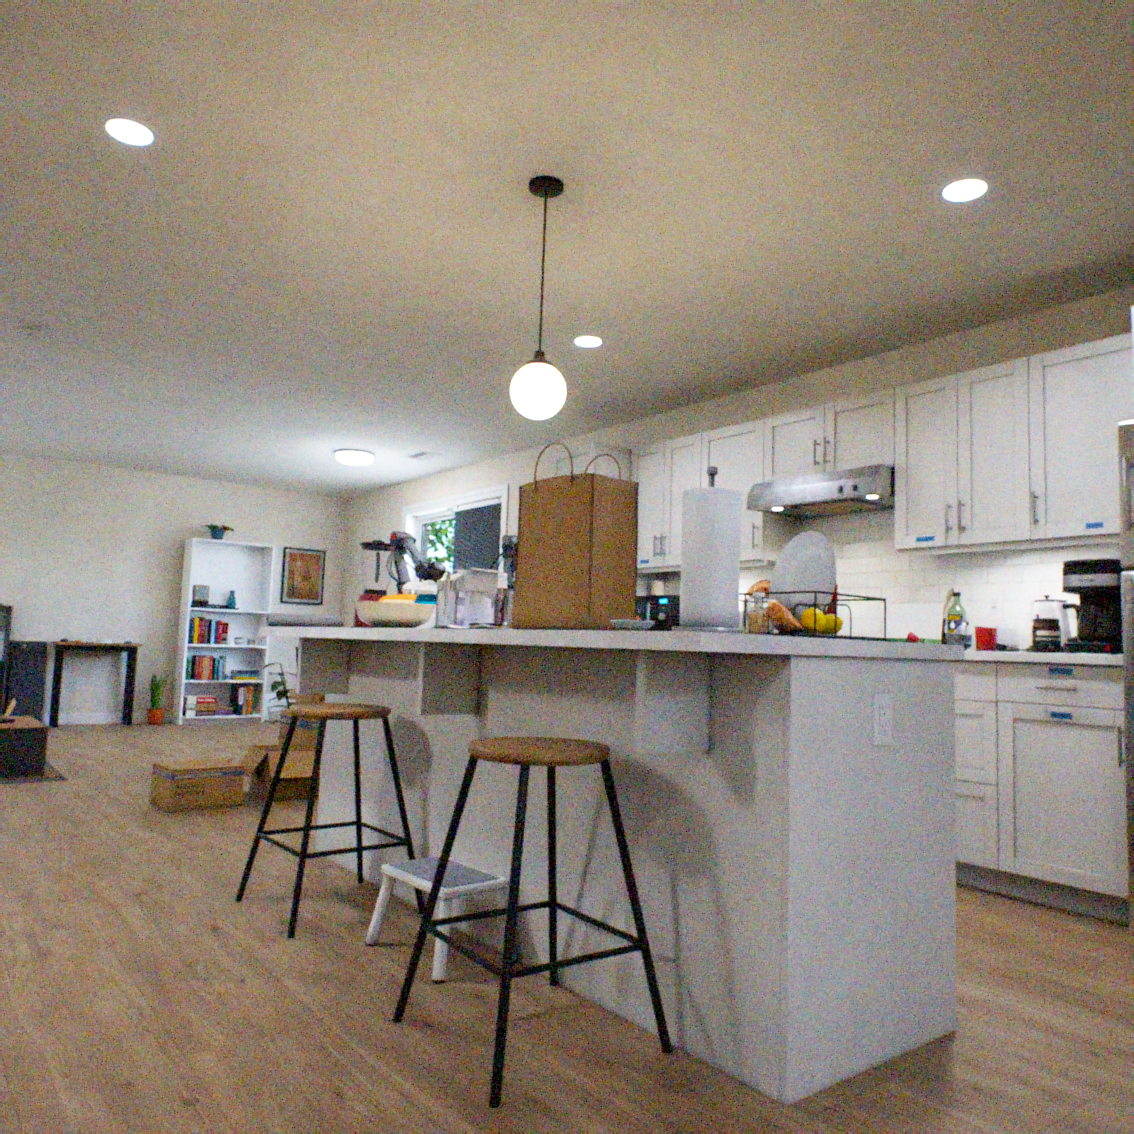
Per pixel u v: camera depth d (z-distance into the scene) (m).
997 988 2.380
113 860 3.383
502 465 7.377
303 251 3.593
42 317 4.463
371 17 2.226
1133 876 2.792
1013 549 3.902
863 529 4.556
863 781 1.928
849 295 3.841
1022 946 2.738
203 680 8.589
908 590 4.325
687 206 3.120
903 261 3.493
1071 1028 2.136
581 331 4.395
